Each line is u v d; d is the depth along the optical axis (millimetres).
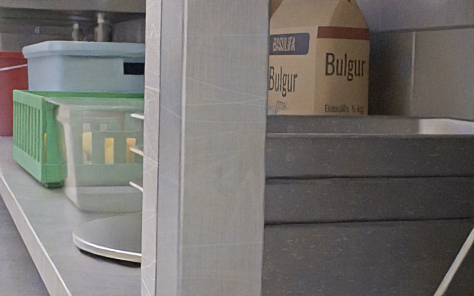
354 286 617
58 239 1040
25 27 4173
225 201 392
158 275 421
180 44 383
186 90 382
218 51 385
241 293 398
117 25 4109
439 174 626
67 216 1202
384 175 613
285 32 1565
